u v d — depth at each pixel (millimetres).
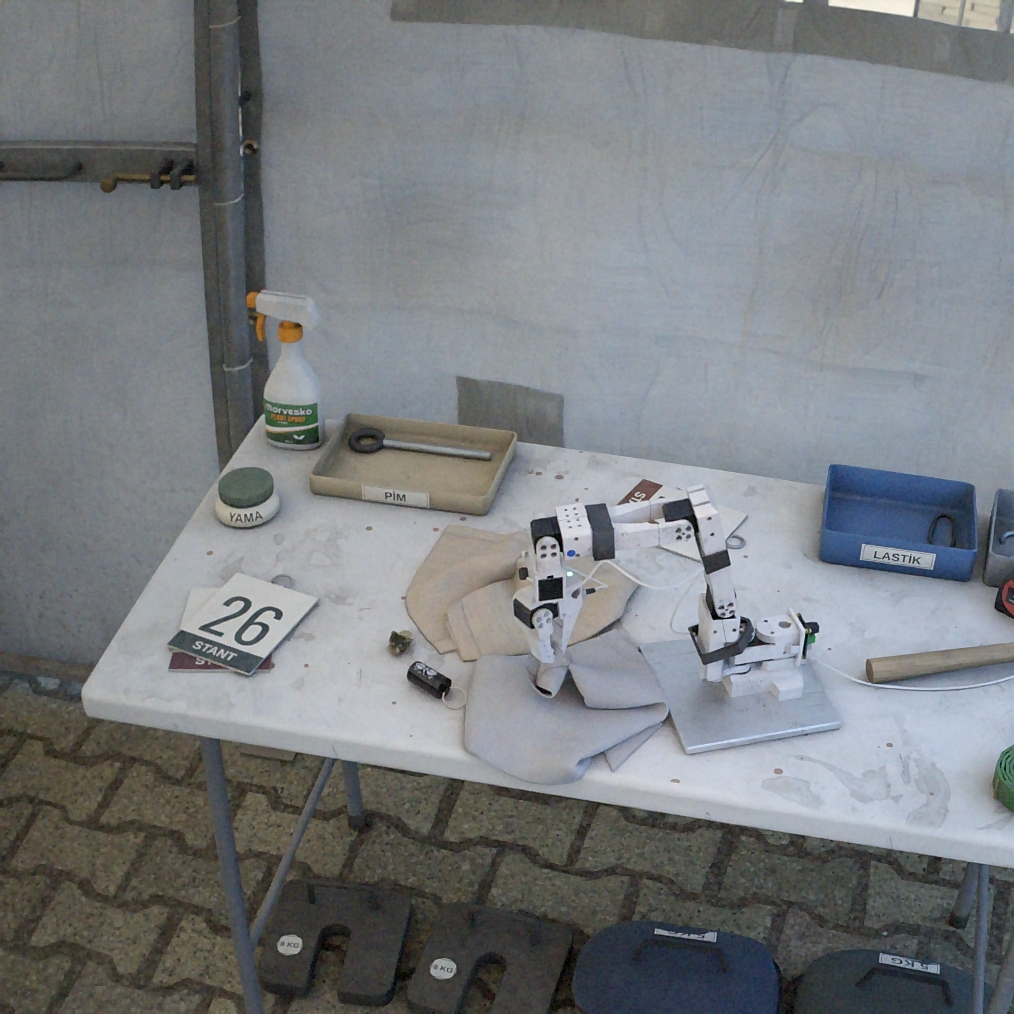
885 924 2599
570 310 2151
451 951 2411
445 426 2100
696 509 1613
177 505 2445
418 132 1977
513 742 1713
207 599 1830
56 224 2097
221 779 1887
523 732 1719
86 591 2585
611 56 1890
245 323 2155
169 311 2196
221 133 1929
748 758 1751
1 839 2477
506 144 2007
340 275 2135
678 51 1876
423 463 2073
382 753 1715
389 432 2113
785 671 1810
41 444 2376
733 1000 2339
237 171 1983
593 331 2172
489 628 1833
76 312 2203
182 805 2588
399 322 2199
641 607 1912
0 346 2248
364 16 1853
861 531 2070
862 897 2635
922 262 2075
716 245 2078
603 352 2196
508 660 1775
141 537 2496
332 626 1826
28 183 2049
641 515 1641
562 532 1585
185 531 1926
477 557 1879
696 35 1854
